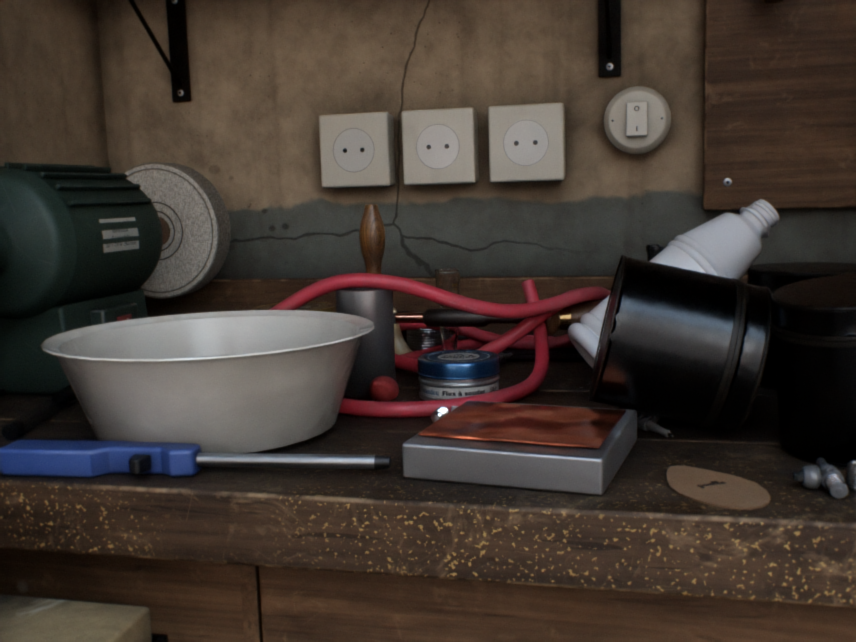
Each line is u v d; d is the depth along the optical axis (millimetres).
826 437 549
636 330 584
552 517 496
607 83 1032
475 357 768
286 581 591
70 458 574
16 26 1016
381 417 711
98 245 831
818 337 538
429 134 1052
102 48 1169
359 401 714
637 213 1044
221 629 612
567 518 495
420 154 1058
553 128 1020
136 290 939
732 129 992
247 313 780
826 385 541
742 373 577
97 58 1165
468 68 1066
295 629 594
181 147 1163
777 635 522
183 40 1137
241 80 1132
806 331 544
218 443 593
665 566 486
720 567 479
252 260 1162
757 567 475
